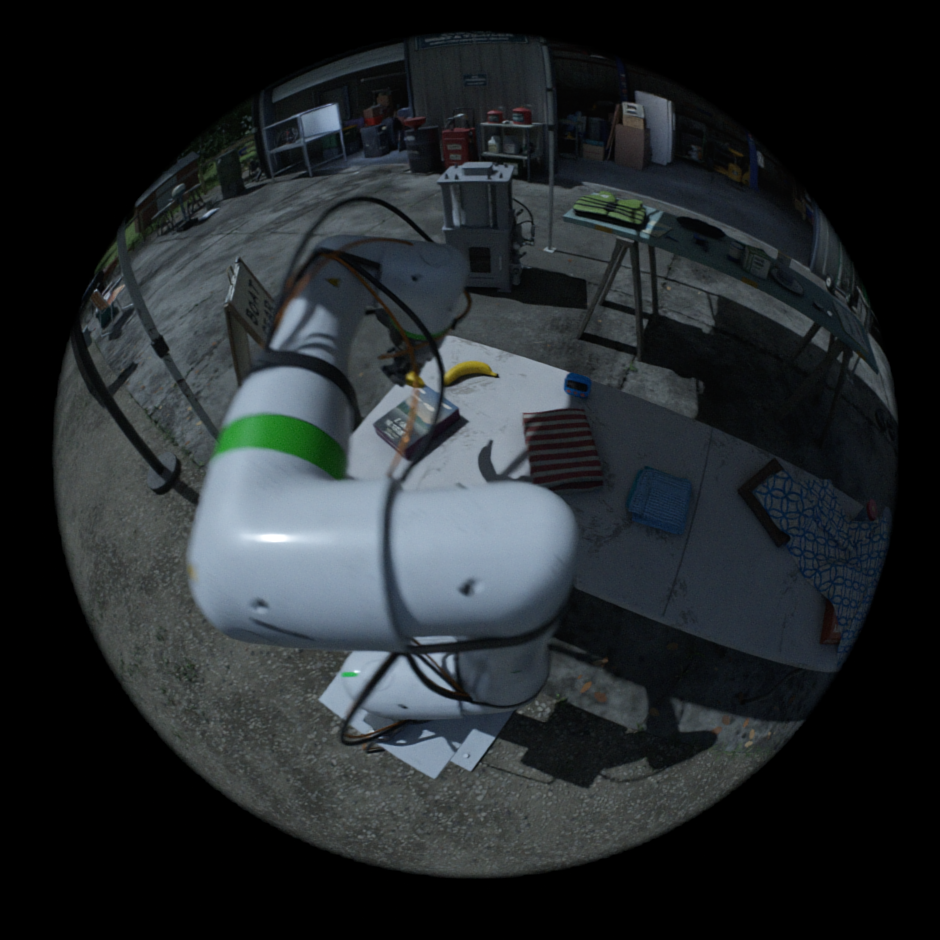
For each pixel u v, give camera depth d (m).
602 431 1.106
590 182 4.445
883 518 0.642
